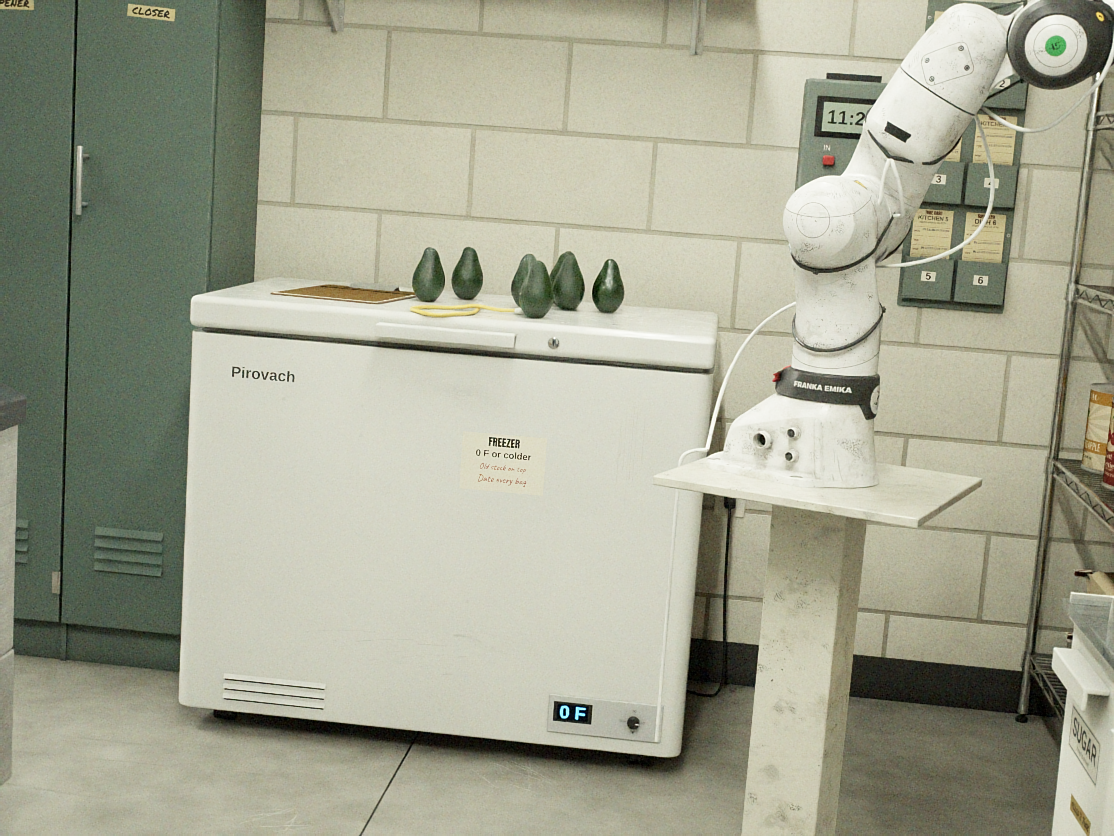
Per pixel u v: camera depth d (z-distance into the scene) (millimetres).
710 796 3079
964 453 3633
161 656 3571
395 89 3653
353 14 3639
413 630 3150
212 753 3114
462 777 3084
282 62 3671
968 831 3001
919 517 1915
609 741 3140
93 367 3462
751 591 3729
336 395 3100
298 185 3707
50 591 3545
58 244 3432
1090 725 2109
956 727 3576
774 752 2148
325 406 3105
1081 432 3599
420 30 3631
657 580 3084
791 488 2035
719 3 3551
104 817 2790
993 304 3553
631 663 3113
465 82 3634
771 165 3588
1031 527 3640
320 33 3653
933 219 3559
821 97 3430
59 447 3496
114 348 3451
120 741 3141
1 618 2459
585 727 3138
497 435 3077
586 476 3071
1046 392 3594
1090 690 2029
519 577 3113
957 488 2117
